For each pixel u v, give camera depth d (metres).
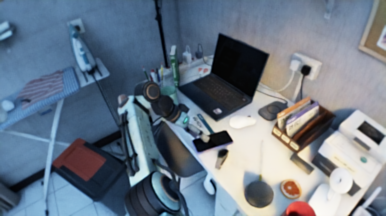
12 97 0.982
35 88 1.003
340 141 0.563
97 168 1.038
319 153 0.609
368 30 0.482
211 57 1.188
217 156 0.649
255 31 0.901
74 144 1.143
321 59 0.694
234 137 0.764
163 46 1.267
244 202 0.592
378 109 0.583
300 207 0.501
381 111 0.576
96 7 1.077
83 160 1.058
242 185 0.629
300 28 0.702
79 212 1.379
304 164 0.631
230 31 1.044
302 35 0.711
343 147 0.548
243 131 0.781
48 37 1.025
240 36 1.001
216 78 1.012
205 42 1.292
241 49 0.834
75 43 0.942
